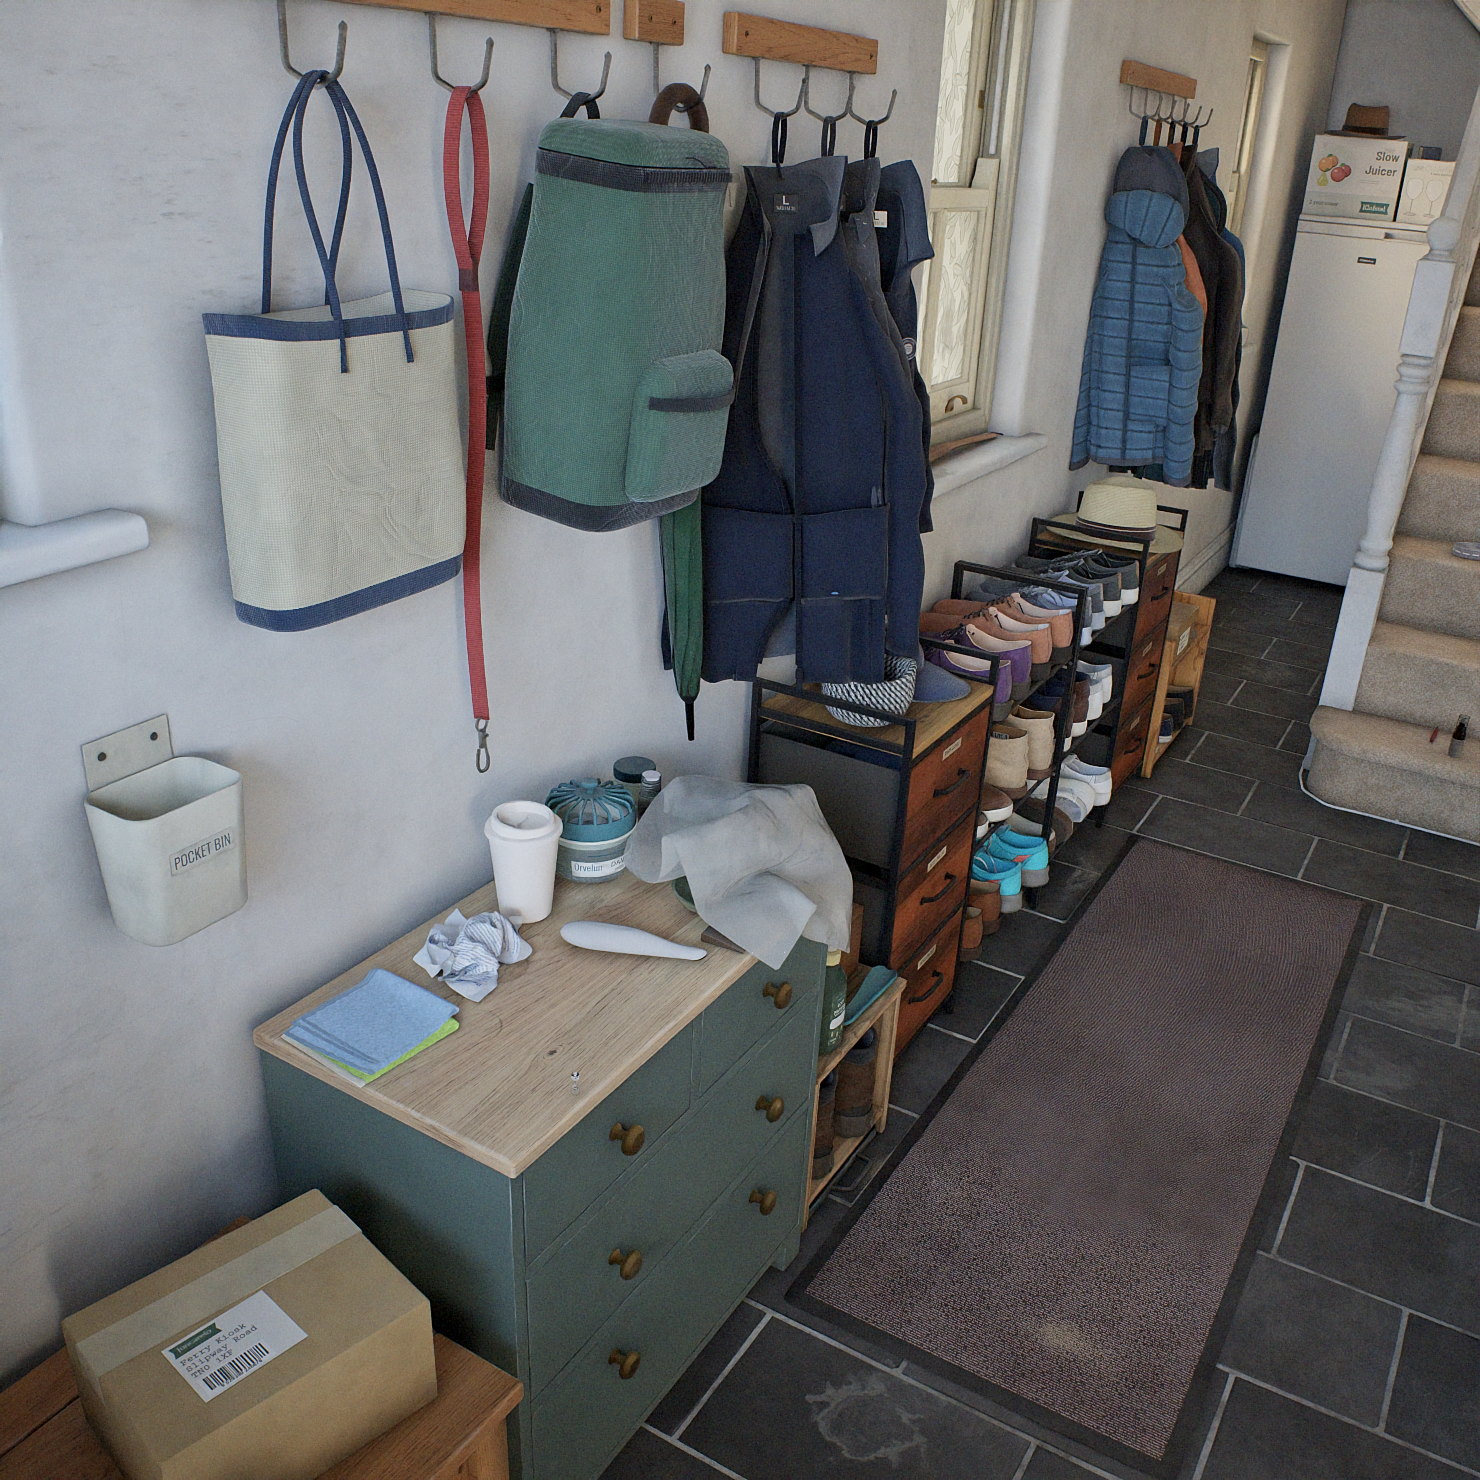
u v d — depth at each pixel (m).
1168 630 3.576
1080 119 2.940
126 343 1.120
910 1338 1.921
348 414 1.210
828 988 1.976
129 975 1.290
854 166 1.935
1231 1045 2.600
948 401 2.940
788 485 2.011
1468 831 3.448
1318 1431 1.802
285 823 1.422
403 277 1.370
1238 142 4.710
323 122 1.234
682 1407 1.803
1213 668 4.548
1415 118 5.254
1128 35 3.079
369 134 1.284
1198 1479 1.731
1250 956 2.898
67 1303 1.317
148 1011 1.321
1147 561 3.157
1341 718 3.649
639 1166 1.513
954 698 2.302
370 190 1.303
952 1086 2.457
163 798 1.265
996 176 2.868
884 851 2.206
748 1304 1.975
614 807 1.712
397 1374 1.213
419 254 1.381
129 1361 1.130
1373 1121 2.414
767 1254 1.945
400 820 1.581
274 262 1.229
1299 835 3.446
